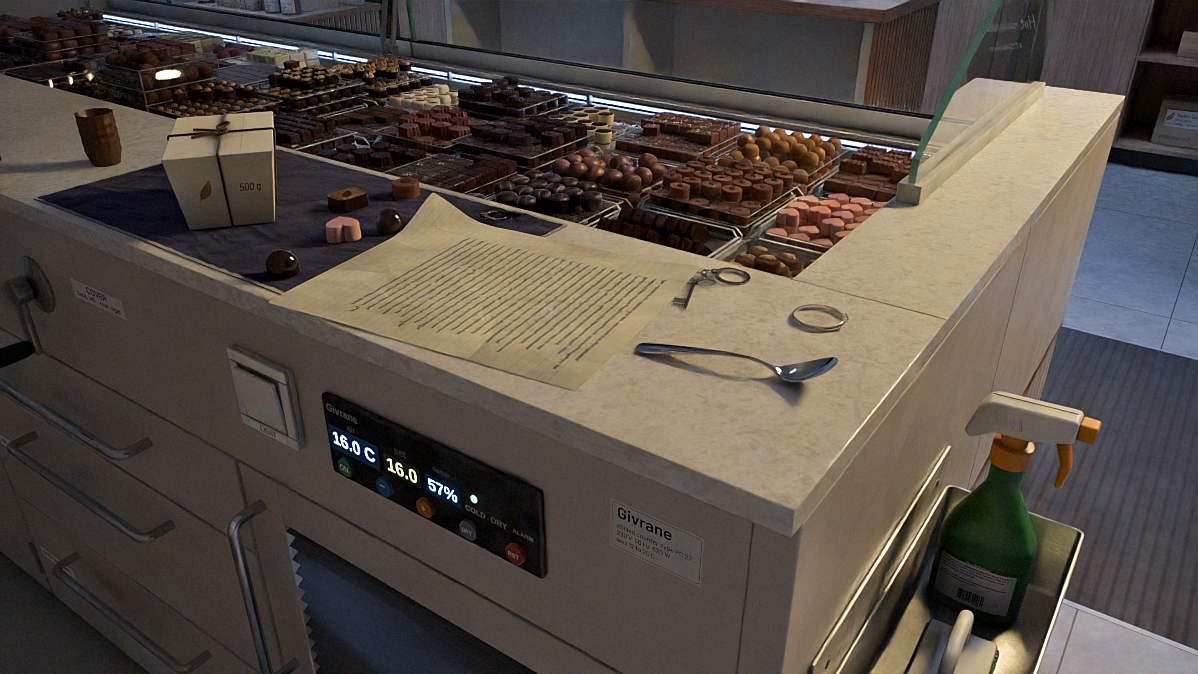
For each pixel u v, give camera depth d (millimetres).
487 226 849
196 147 833
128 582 1240
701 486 521
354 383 718
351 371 714
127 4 2642
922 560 876
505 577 700
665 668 629
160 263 797
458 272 760
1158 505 1871
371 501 774
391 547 786
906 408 653
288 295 721
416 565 772
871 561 703
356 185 961
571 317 689
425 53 2030
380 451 722
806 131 1511
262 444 851
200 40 2219
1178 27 3889
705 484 518
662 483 538
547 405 580
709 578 568
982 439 1053
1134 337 2519
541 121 1500
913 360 632
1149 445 2060
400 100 1769
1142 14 3623
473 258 786
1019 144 1098
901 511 750
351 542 823
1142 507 1865
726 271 765
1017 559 795
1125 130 4032
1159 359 2409
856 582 677
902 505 746
